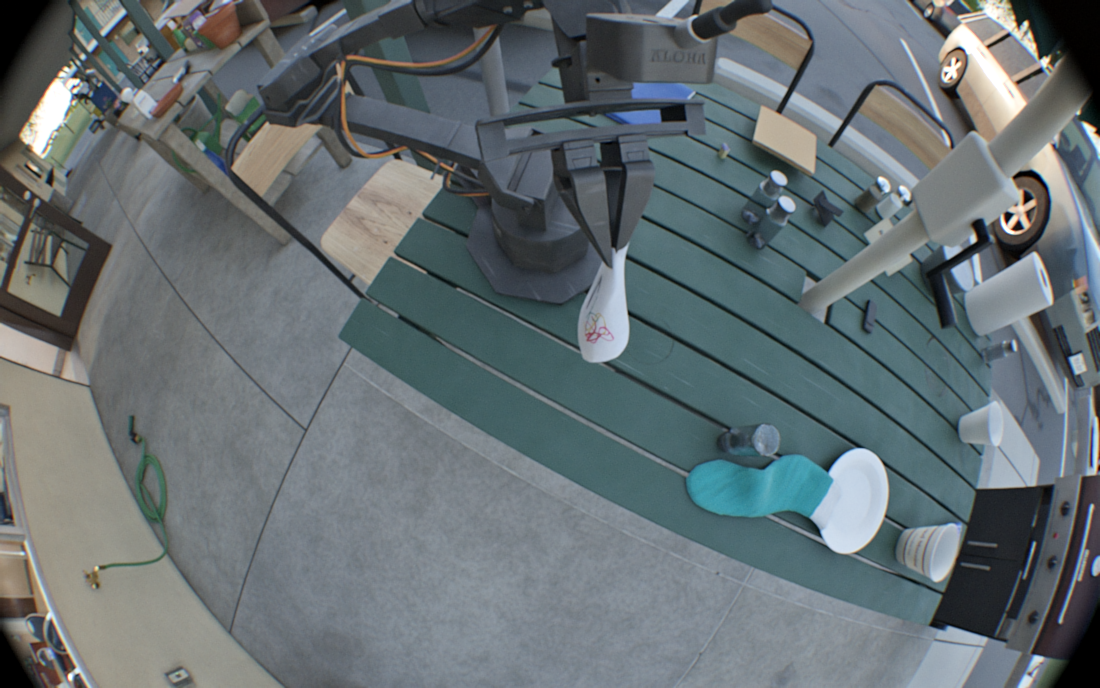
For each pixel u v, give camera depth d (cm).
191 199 156.0
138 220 160.9
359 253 83.0
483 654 97.5
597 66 12.6
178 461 115.5
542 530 108.2
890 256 29.5
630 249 48.8
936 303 23.3
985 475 95.5
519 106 56.8
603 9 14.3
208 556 104.7
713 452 41.9
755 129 51.2
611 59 11.3
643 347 45.5
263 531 108.5
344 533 108.9
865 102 63.1
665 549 105.1
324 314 129.0
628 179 20.7
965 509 35.0
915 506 37.1
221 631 92.4
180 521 108.2
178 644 65.5
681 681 91.4
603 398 44.1
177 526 107.5
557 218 41.0
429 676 94.9
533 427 43.6
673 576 102.4
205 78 60.7
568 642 98.1
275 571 104.5
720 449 42.0
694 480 40.5
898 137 64.7
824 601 94.2
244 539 107.4
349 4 56.9
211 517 109.4
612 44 10.7
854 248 48.3
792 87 75.6
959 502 35.7
